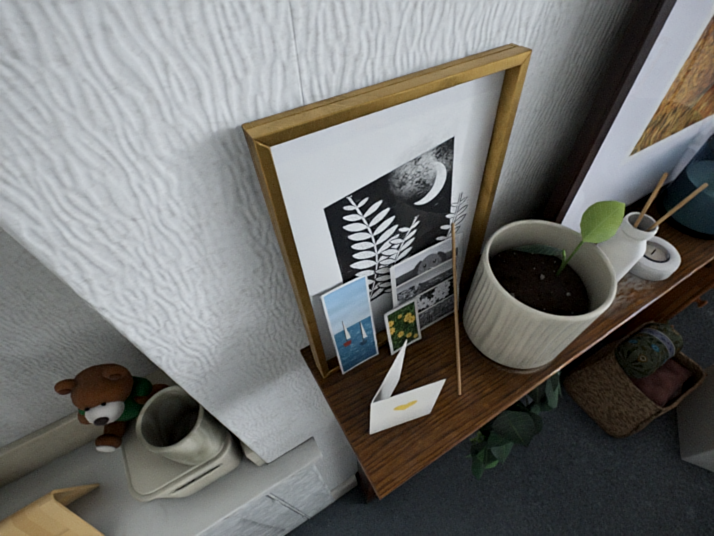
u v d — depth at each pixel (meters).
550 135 0.429
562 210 0.456
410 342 0.471
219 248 0.284
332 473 1.146
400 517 1.436
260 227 0.291
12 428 0.629
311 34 0.211
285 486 0.854
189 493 0.672
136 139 0.200
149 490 0.567
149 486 0.570
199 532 0.659
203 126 0.214
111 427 0.591
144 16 0.167
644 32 0.308
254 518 0.915
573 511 1.448
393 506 1.458
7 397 0.578
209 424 0.549
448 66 0.271
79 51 0.164
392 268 0.390
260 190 0.267
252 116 0.226
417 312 0.451
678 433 1.622
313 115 0.229
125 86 0.181
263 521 0.999
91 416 0.518
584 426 1.640
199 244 0.271
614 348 1.477
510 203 0.497
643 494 1.482
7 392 0.571
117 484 0.704
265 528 1.146
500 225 0.529
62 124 0.179
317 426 0.730
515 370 0.451
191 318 0.322
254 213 0.278
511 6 0.272
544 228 0.432
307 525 1.421
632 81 0.342
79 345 0.582
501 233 0.424
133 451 0.600
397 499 1.472
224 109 0.214
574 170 0.415
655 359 1.382
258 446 0.632
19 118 0.169
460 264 0.451
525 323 0.372
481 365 0.455
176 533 0.657
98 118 0.185
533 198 0.525
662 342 1.426
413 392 0.336
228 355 0.392
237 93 0.212
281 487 0.841
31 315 0.503
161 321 0.305
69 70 0.166
